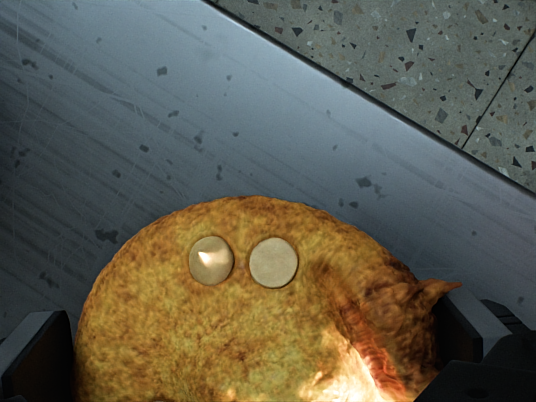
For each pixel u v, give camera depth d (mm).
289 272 138
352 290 136
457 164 171
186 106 181
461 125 1041
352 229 142
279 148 178
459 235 172
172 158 183
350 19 1058
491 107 1033
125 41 183
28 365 129
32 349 132
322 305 137
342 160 176
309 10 1067
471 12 1030
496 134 1034
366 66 1058
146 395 143
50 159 188
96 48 184
